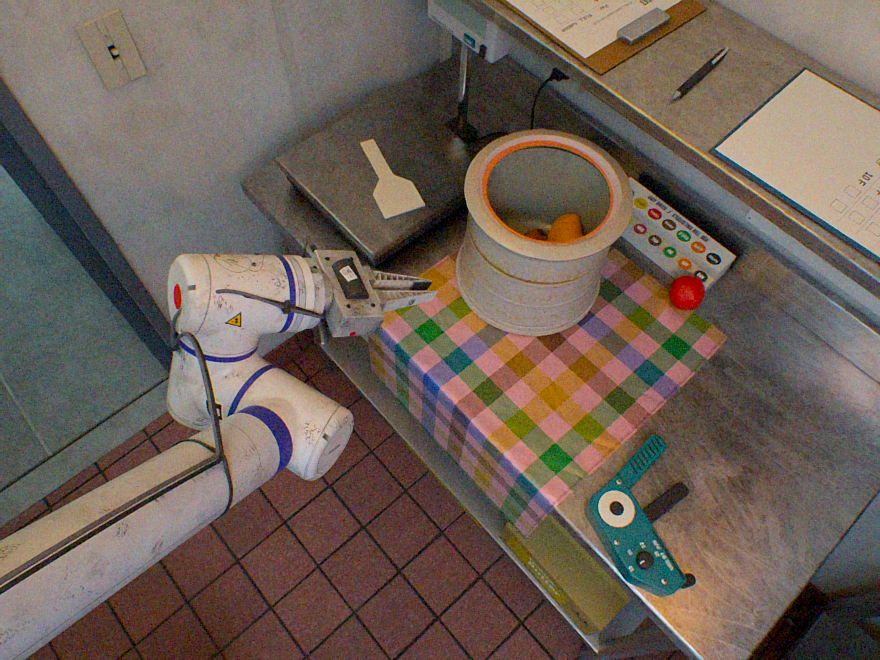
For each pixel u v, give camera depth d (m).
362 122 1.297
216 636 1.702
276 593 1.756
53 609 0.481
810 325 1.164
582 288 1.078
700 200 1.198
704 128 0.834
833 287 1.106
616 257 1.240
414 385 1.189
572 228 1.156
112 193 1.198
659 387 1.111
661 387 1.111
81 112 1.051
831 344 1.153
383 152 1.260
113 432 1.963
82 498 0.559
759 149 0.813
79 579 0.501
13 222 2.328
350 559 1.803
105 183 1.173
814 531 1.001
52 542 0.501
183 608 1.733
